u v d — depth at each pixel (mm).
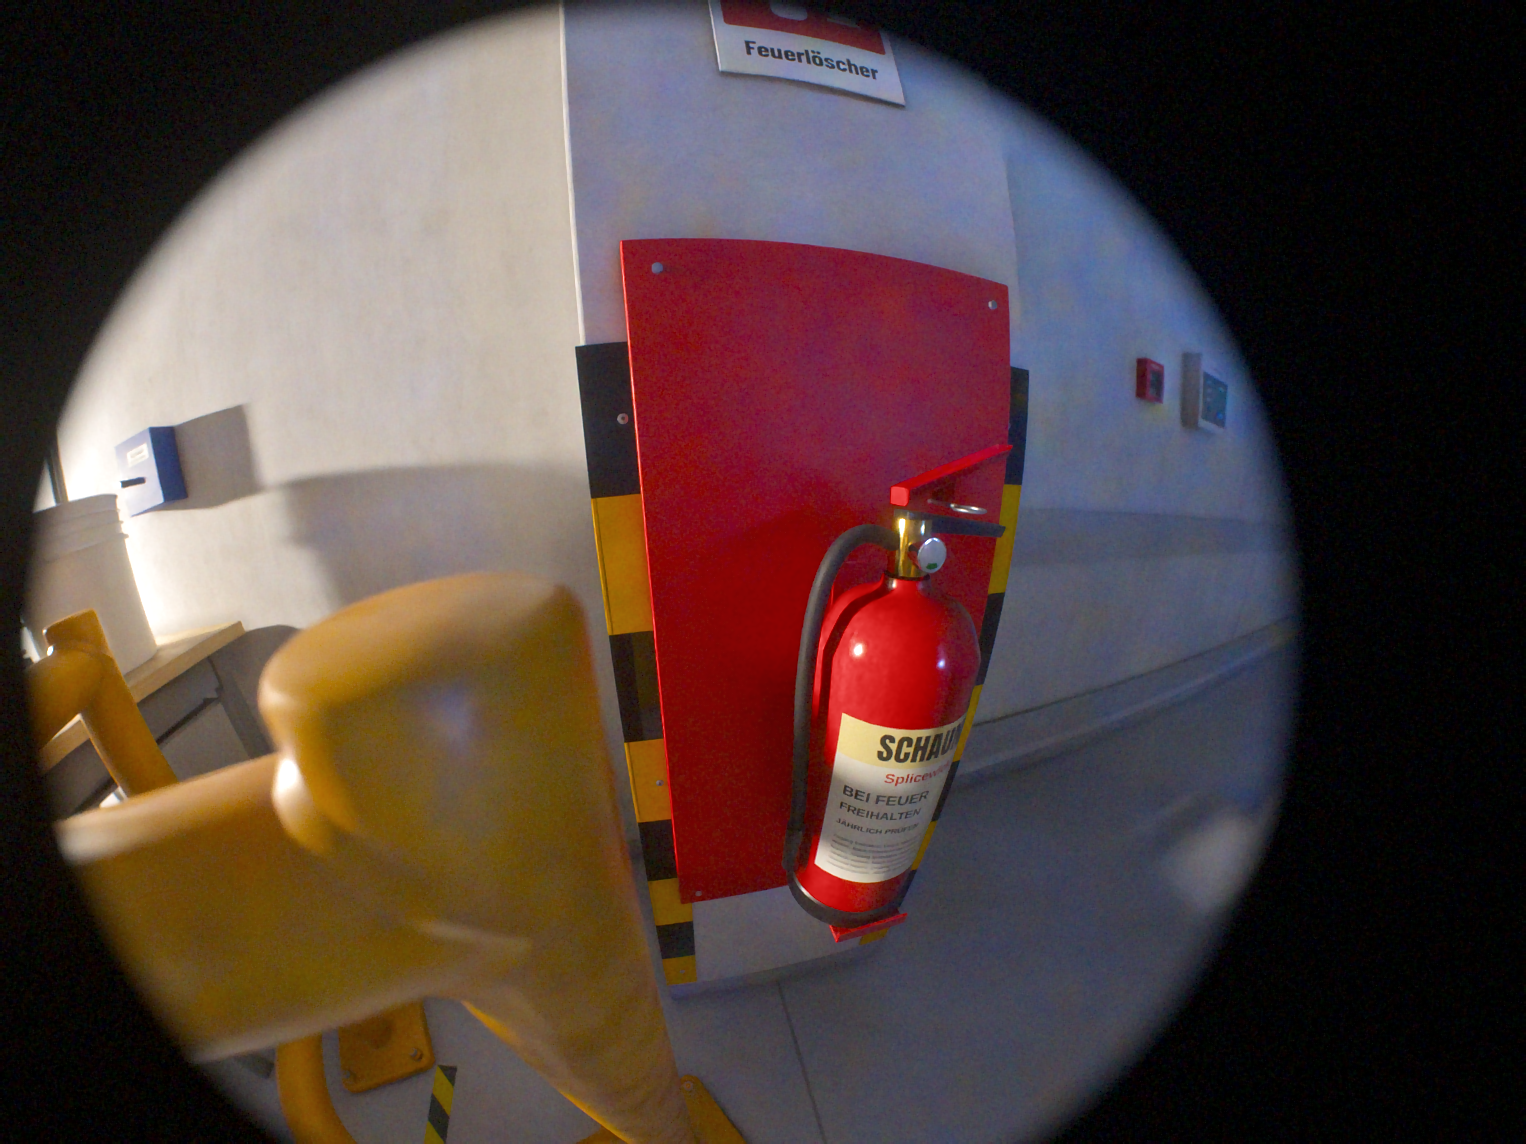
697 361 332
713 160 270
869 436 370
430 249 584
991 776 1293
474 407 718
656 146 261
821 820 387
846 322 326
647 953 149
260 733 843
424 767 64
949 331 332
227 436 647
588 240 295
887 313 324
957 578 440
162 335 515
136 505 592
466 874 74
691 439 359
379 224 544
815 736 378
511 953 82
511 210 576
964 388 356
